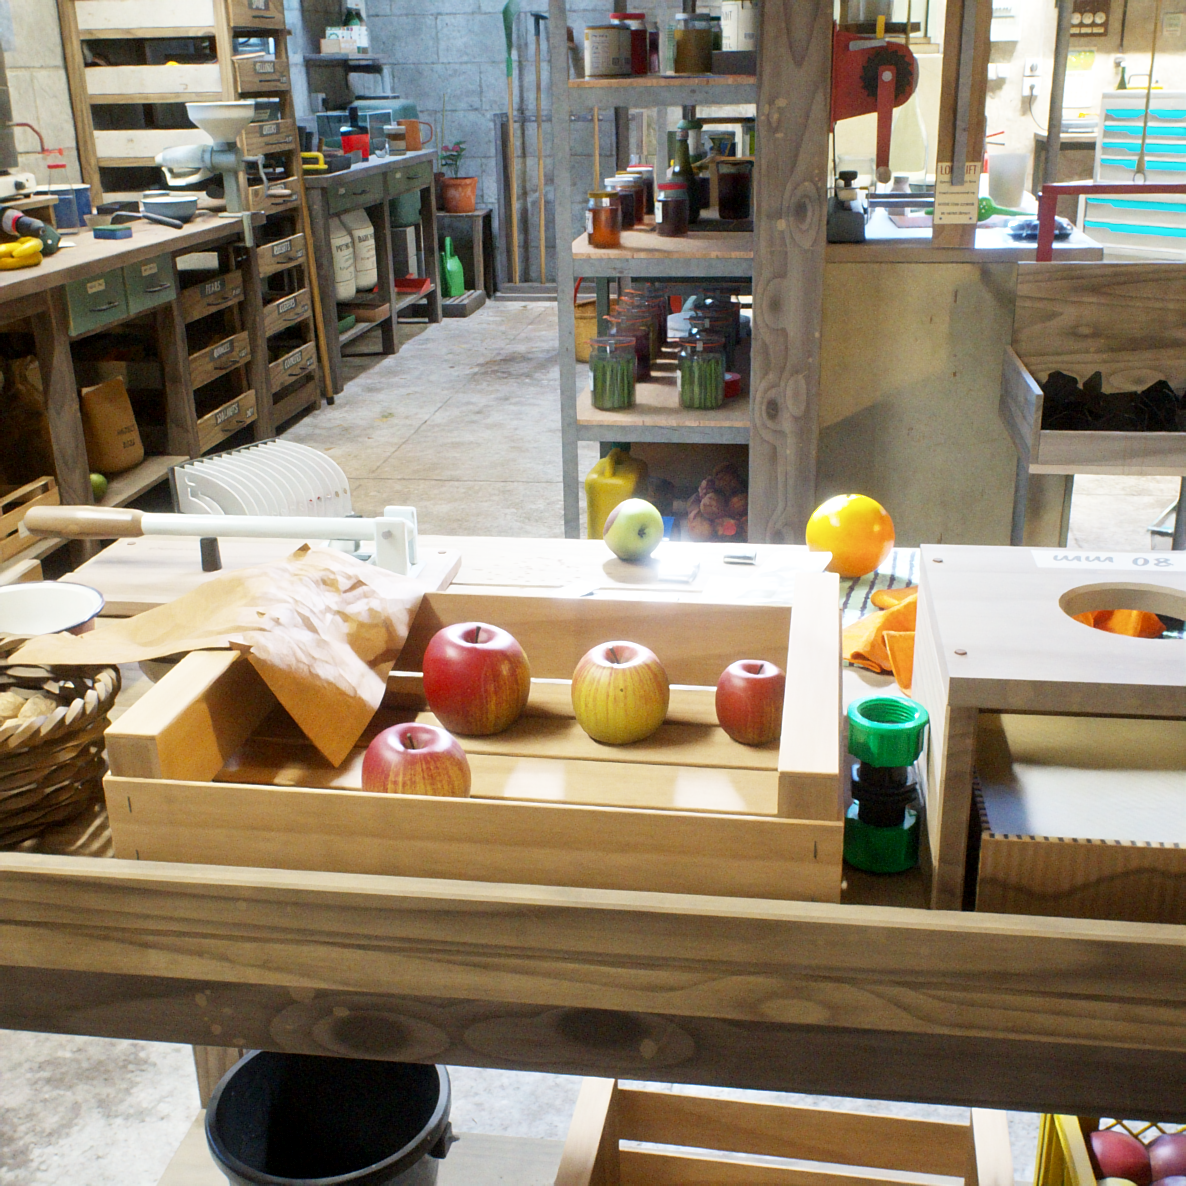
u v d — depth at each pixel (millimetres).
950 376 3008
